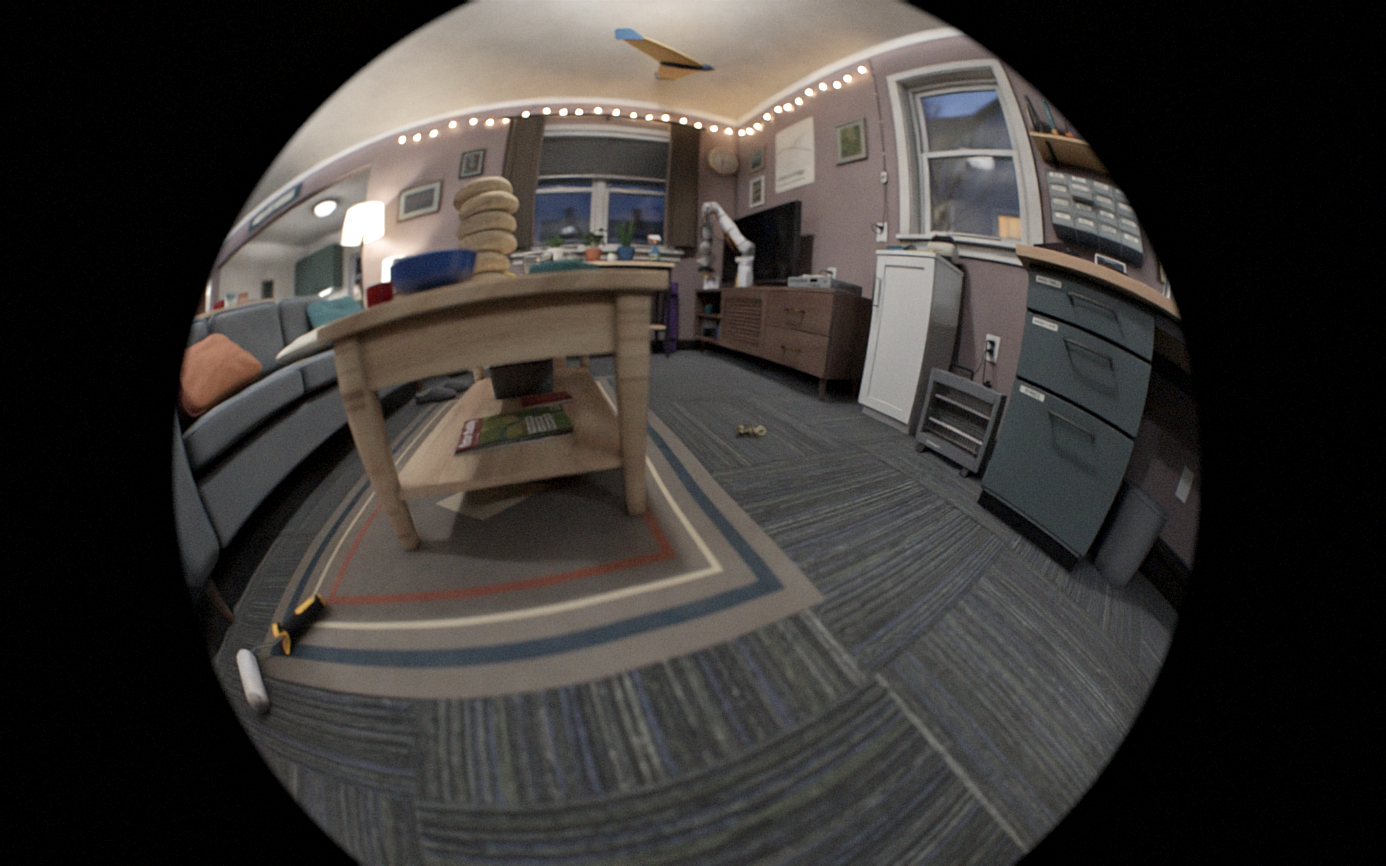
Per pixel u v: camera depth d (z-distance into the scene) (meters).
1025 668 0.271
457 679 0.306
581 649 0.388
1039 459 0.501
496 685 0.316
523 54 0.663
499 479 0.533
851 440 1.105
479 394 1.038
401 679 0.273
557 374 1.290
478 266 0.489
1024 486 0.550
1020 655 0.297
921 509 0.712
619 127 1.684
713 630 0.432
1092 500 0.348
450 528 0.580
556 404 0.859
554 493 0.728
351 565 0.421
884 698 0.311
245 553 0.284
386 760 0.162
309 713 0.139
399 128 0.845
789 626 0.437
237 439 0.228
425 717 0.242
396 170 1.109
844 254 1.553
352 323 0.280
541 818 0.178
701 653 0.399
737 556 0.573
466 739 0.238
